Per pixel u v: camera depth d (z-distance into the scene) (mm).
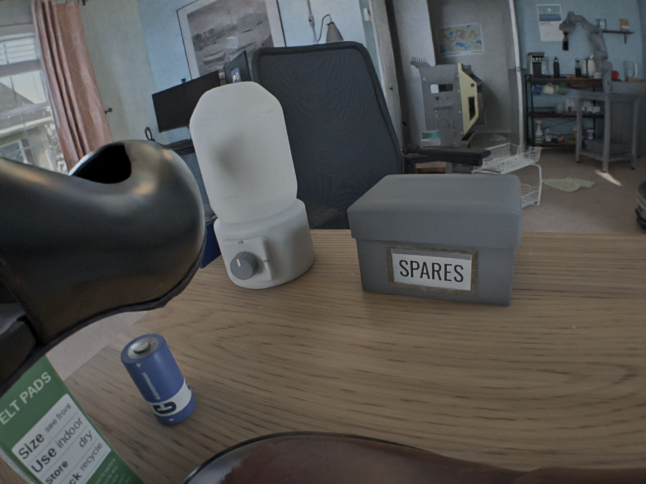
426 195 243
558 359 164
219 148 254
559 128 3486
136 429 173
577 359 159
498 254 204
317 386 189
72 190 73
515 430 134
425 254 230
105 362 236
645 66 2623
